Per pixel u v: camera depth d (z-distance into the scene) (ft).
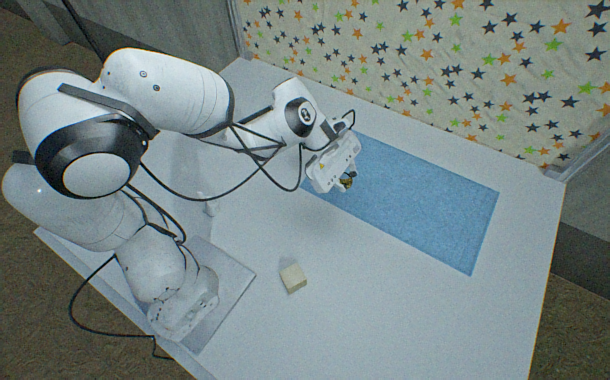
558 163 3.660
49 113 1.120
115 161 1.159
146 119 1.272
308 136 2.191
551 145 3.550
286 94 2.185
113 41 9.343
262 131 2.167
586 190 4.344
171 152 4.132
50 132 1.084
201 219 3.528
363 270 3.135
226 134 1.982
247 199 3.668
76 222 1.427
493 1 2.872
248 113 4.533
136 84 1.223
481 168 3.838
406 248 3.259
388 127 4.291
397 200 3.595
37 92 1.189
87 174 1.107
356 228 3.409
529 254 3.184
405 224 3.413
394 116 4.413
